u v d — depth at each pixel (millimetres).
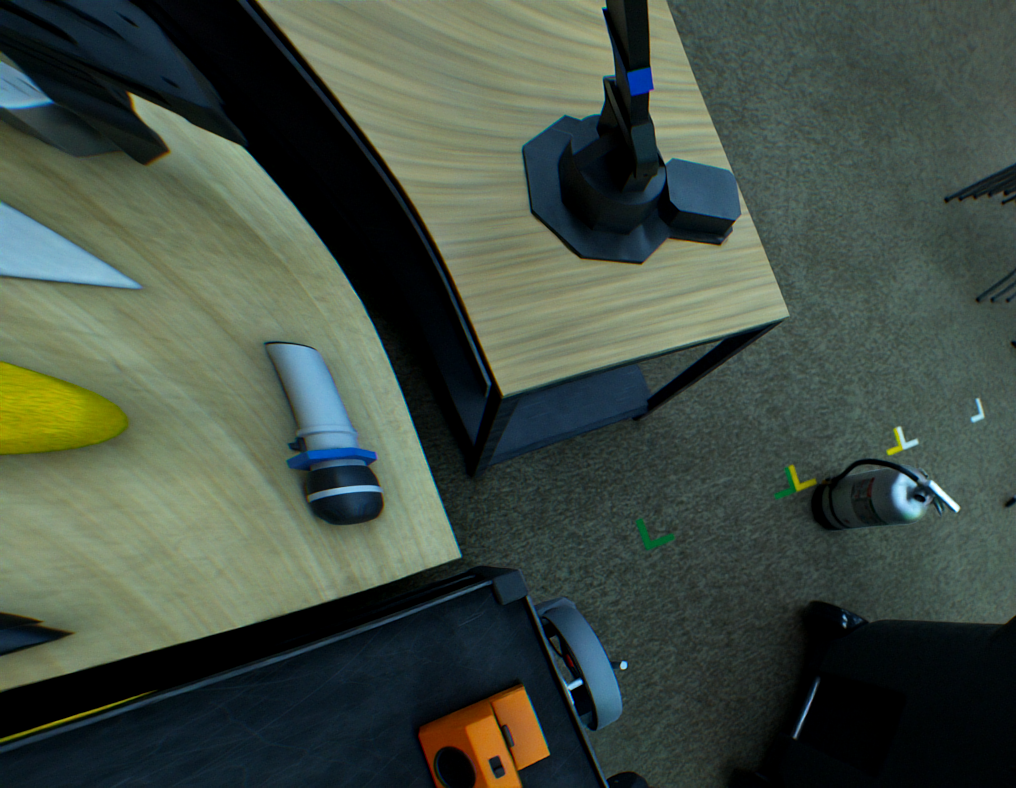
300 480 535
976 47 2730
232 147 558
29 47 462
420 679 522
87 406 478
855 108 2185
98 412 483
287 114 1100
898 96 2351
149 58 460
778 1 2000
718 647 1625
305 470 537
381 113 619
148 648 499
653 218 776
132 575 498
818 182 2026
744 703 1655
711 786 1570
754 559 1720
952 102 2580
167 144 545
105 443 502
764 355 1815
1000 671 1106
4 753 445
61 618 490
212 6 1099
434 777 497
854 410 2017
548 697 588
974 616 2285
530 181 682
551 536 1395
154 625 500
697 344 837
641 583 1514
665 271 789
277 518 526
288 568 526
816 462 1895
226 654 941
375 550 558
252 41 1107
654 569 1538
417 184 622
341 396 556
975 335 2471
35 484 492
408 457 583
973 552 2320
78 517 495
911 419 2184
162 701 459
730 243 856
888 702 1382
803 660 1789
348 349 563
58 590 490
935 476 2232
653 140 602
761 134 1897
